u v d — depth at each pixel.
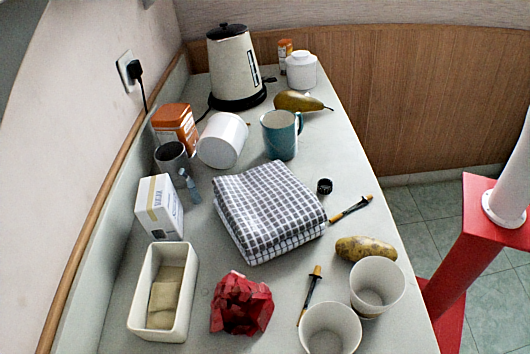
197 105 0.898
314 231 0.476
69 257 0.393
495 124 1.414
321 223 0.464
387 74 1.232
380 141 1.495
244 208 0.472
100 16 0.518
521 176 0.490
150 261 0.448
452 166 1.633
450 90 1.278
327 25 1.091
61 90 0.406
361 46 1.145
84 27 0.464
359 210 0.527
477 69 1.192
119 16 0.600
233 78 0.783
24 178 0.321
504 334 0.985
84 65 0.470
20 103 0.318
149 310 0.407
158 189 0.484
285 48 0.916
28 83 0.332
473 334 1.026
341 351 0.348
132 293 0.449
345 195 0.558
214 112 0.851
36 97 0.349
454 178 1.705
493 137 1.479
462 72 1.208
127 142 0.609
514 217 0.550
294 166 0.637
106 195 0.505
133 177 0.590
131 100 0.660
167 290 0.426
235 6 1.037
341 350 0.349
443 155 1.570
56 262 0.362
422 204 1.606
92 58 0.495
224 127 0.610
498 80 1.224
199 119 0.821
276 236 0.434
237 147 0.611
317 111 0.792
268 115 0.642
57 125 0.396
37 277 0.320
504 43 1.089
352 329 0.324
